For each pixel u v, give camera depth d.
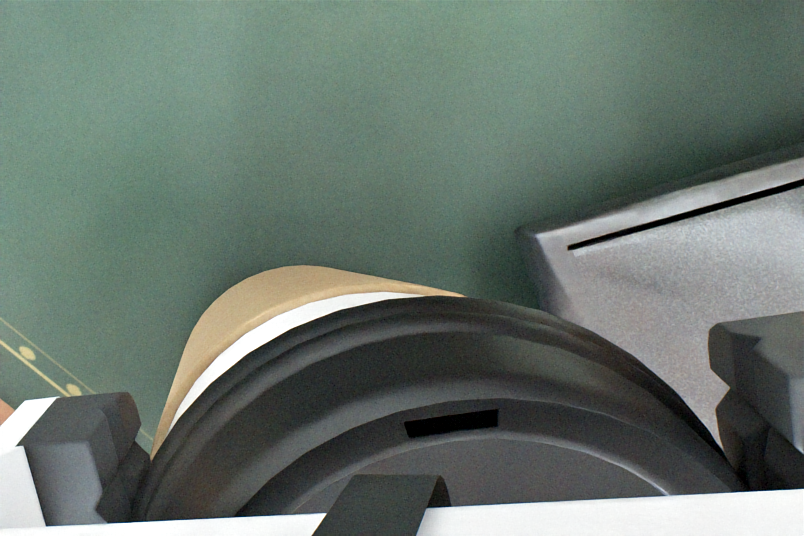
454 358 0.072
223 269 0.177
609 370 0.076
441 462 0.071
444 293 0.102
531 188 0.169
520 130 0.168
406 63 0.168
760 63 0.162
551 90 0.166
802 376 0.065
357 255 0.174
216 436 0.080
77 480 0.090
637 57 0.164
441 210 0.171
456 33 0.166
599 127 0.166
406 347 0.075
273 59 0.171
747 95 0.163
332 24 0.168
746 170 0.145
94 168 0.177
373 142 0.171
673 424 0.068
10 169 0.179
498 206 0.170
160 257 0.178
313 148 0.172
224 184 0.175
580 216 0.149
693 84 0.164
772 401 0.069
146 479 0.087
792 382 0.066
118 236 0.179
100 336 0.182
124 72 0.174
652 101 0.165
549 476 0.070
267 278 0.143
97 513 0.090
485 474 0.071
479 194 0.170
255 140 0.173
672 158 0.166
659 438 0.067
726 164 0.151
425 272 0.173
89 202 0.178
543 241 0.149
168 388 0.182
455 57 0.167
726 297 0.142
